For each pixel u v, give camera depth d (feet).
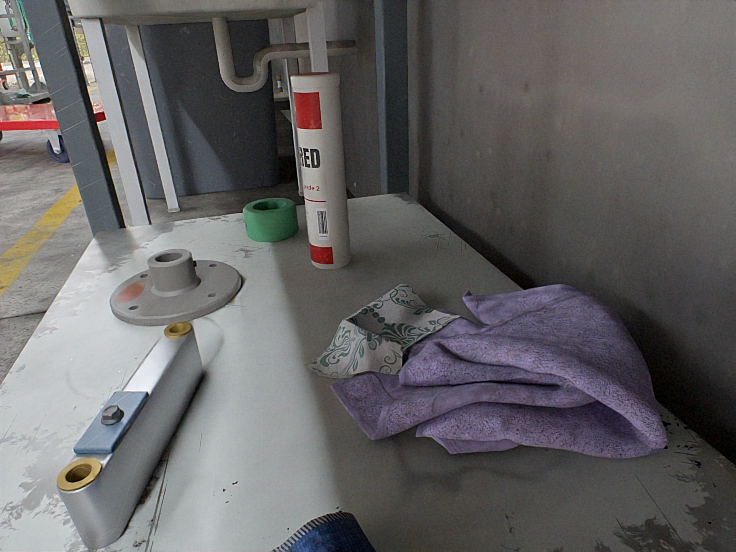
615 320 1.333
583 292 1.470
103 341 1.651
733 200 1.128
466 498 1.035
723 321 1.202
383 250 2.233
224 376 1.450
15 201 5.574
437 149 2.774
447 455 1.143
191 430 1.254
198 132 5.153
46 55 2.258
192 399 1.363
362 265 2.099
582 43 1.523
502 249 2.231
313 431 1.233
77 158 2.473
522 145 1.940
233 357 1.535
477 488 1.057
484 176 2.286
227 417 1.292
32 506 1.062
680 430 1.176
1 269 3.838
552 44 1.663
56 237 4.435
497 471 1.095
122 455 1.003
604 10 1.413
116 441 0.984
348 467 1.125
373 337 1.444
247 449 1.188
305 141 1.852
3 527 1.017
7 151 8.445
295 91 1.796
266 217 2.316
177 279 1.834
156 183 5.274
